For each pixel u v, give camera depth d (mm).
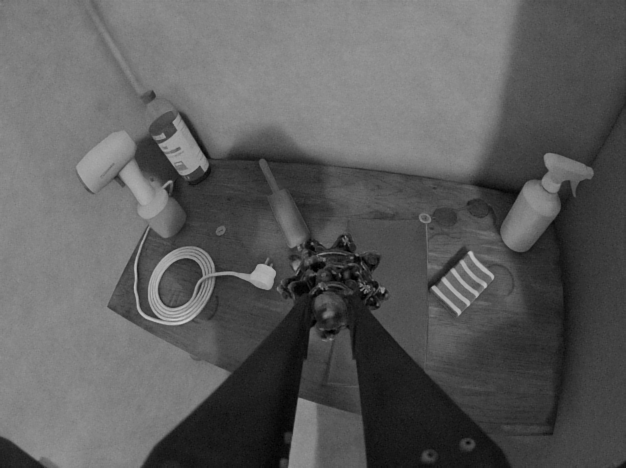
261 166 612
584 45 211
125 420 637
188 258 571
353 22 347
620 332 228
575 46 222
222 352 452
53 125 390
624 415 156
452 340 389
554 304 366
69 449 421
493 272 427
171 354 852
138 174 491
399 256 479
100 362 571
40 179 390
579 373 301
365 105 481
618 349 221
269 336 90
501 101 367
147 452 711
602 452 161
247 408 53
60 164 430
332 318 113
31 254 390
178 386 891
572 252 421
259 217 589
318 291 142
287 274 508
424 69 379
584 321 333
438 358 380
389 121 495
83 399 503
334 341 425
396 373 65
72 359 487
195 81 528
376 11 320
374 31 351
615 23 149
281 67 457
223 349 455
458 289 418
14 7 195
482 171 511
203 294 512
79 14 341
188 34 422
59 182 436
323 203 574
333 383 391
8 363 316
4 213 321
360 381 80
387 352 76
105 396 576
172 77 528
